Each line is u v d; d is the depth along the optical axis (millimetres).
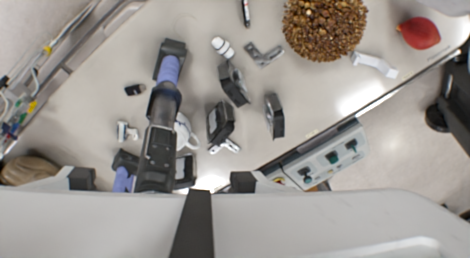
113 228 67
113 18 708
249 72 612
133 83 599
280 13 536
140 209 78
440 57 626
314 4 417
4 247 52
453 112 1493
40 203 72
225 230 72
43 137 659
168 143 329
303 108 685
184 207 72
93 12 738
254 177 138
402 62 627
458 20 564
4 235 56
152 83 604
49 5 1168
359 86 660
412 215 85
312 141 773
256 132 717
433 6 381
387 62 624
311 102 676
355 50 599
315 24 427
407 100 1738
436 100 1763
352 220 81
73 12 1209
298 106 680
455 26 573
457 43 602
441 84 1680
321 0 442
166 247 63
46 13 1189
